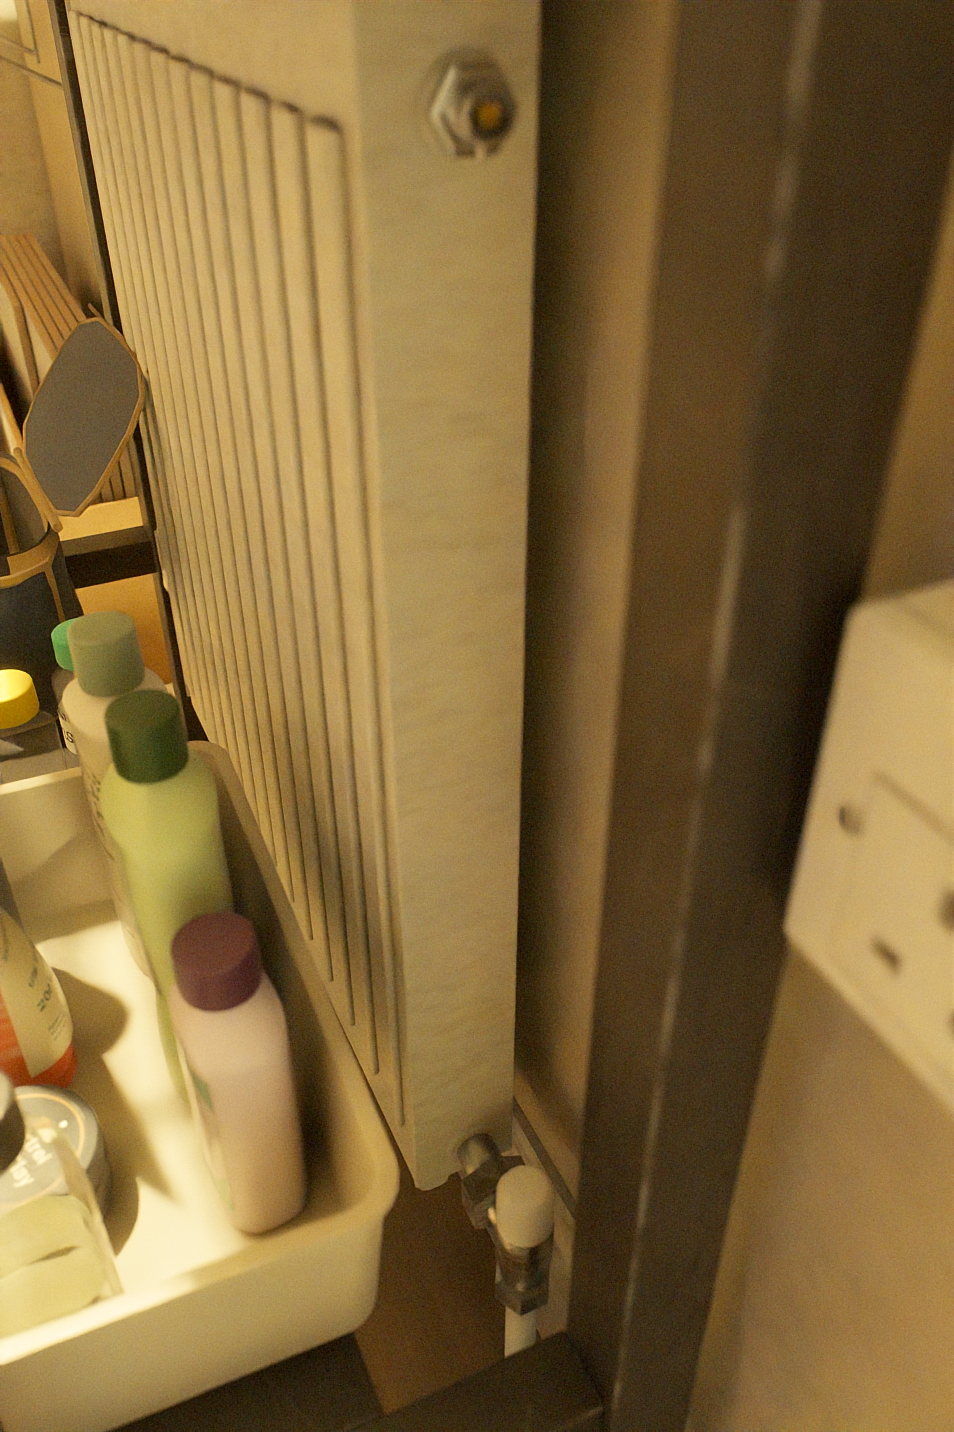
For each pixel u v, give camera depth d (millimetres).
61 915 590
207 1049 398
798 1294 386
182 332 550
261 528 506
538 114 352
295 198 345
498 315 336
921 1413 336
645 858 271
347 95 299
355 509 369
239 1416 403
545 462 405
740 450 200
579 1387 410
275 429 434
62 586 707
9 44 1390
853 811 232
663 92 294
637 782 265
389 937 480
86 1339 354
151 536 948
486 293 331
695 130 189
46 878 578
